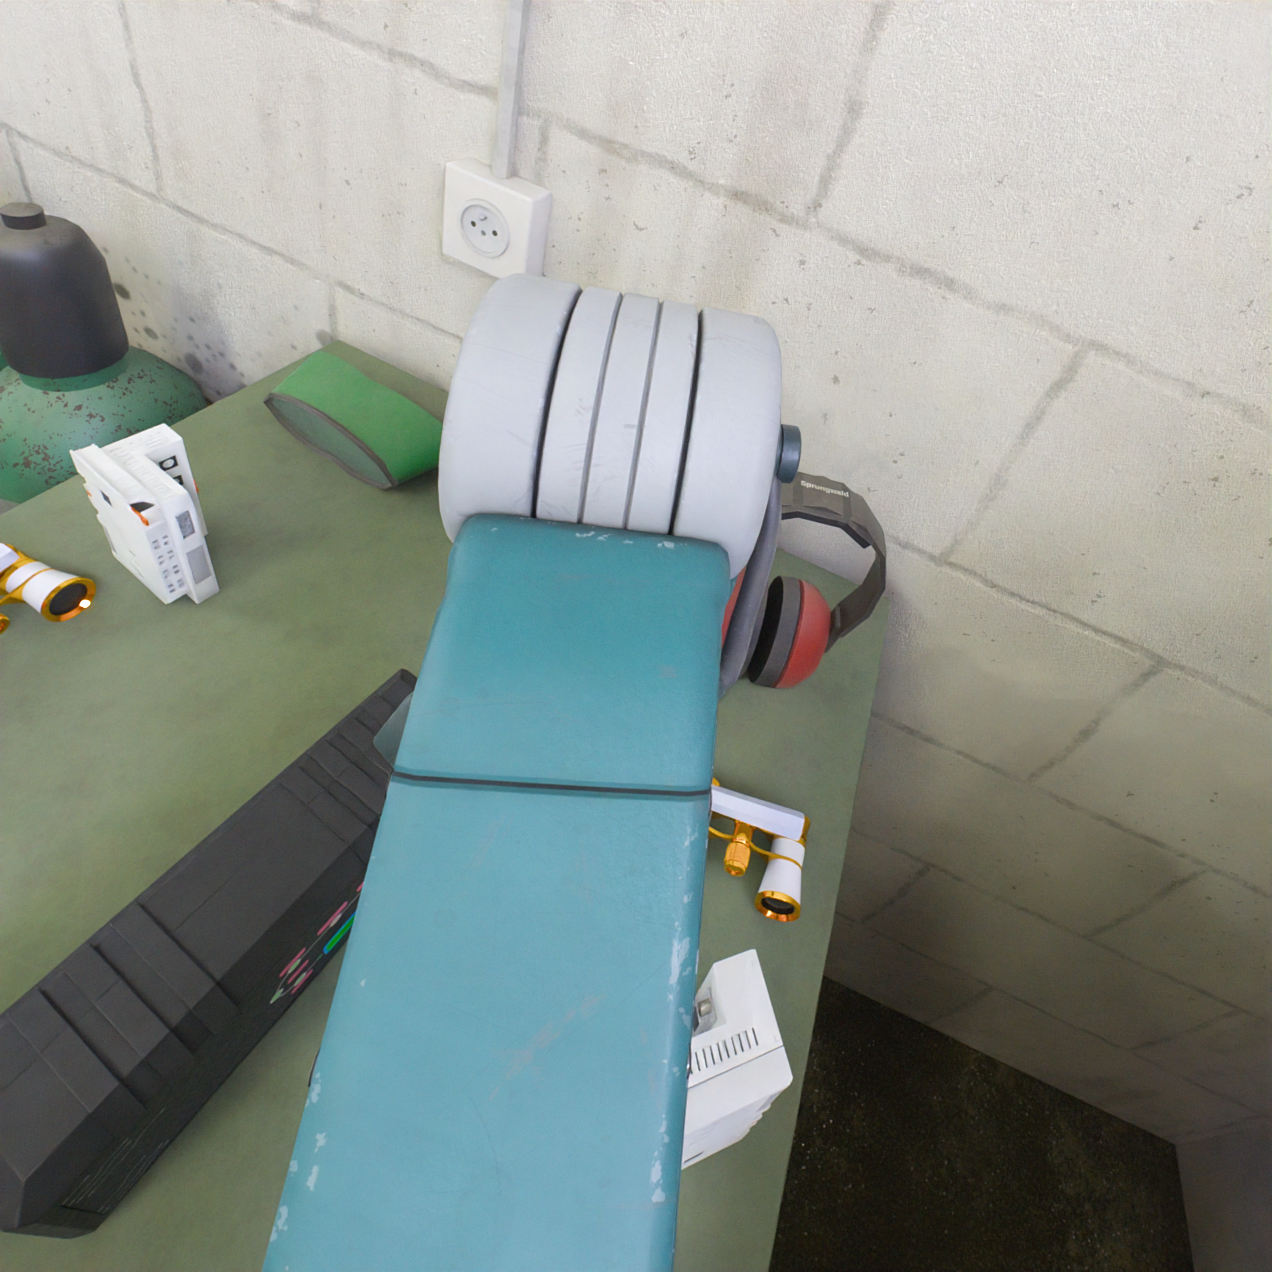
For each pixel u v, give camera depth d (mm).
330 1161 79
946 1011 1063
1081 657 618
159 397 683
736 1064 262
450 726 104
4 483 612
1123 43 387
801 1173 926
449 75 522
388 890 93
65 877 309
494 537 127
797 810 444
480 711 106
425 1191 80
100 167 691
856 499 431
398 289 647
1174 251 432
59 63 638
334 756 318
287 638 430
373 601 469
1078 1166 1017
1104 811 713
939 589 628
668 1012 94
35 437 608
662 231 534
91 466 380
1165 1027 897
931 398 535
